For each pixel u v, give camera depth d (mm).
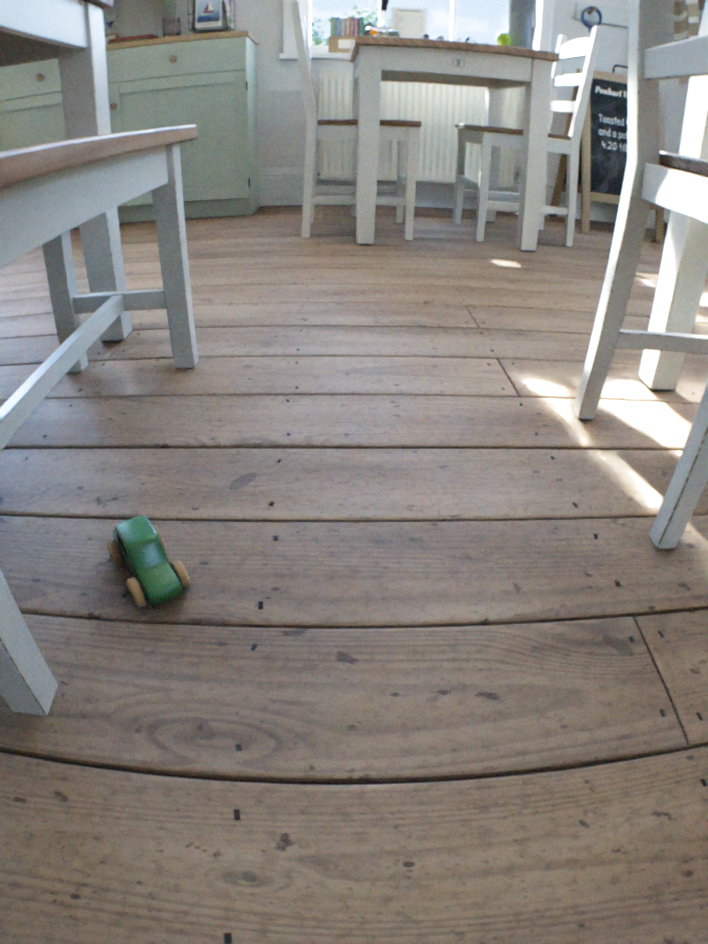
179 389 1038
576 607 604
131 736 464
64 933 315
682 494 629
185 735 470
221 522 724
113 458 844
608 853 371
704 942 310
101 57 930
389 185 2829
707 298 1712
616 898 340
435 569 657
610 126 2330
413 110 2532
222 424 929
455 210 2438
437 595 623
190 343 1084
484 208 2091
